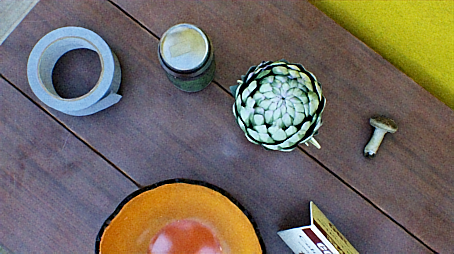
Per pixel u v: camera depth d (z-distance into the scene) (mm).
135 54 674
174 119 664
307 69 675
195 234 634
